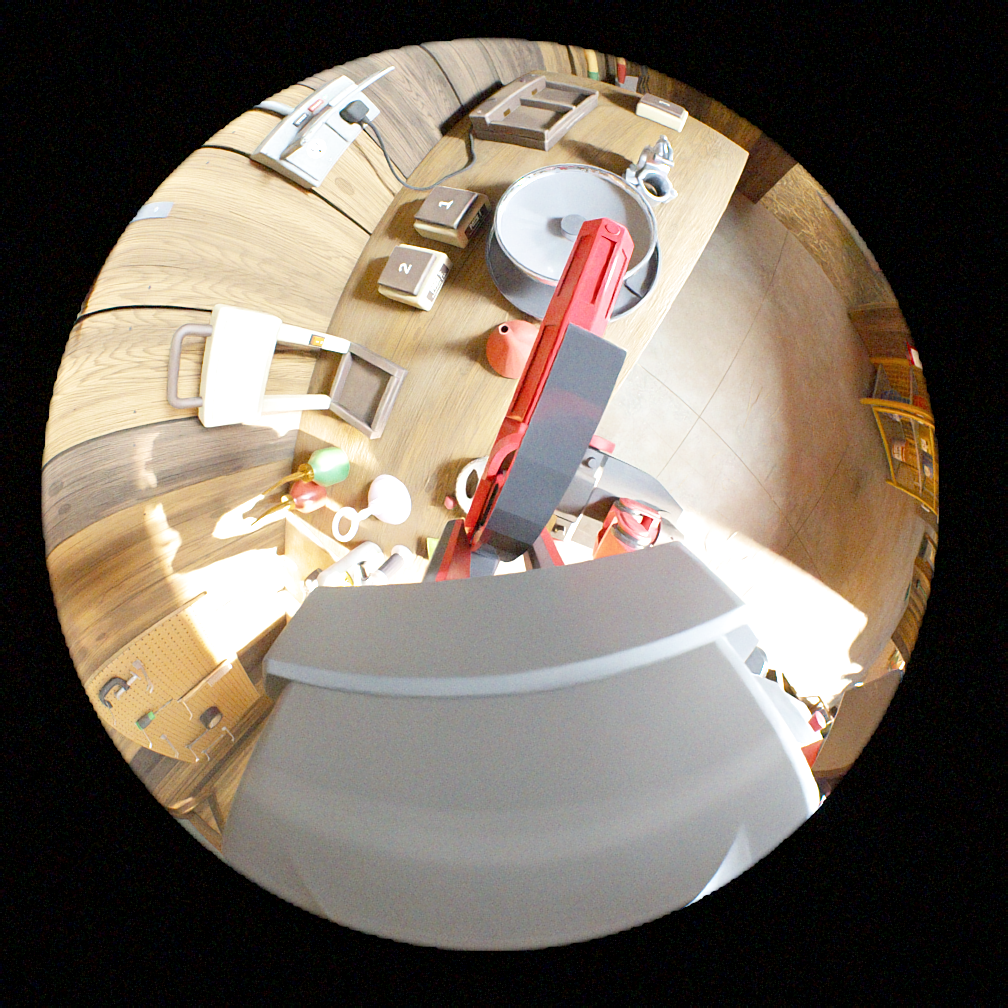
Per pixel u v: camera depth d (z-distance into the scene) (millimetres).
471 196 253
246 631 658
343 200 243
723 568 1176
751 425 920
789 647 1141
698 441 1040
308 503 521
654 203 212
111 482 129
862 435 581
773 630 1161
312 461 454
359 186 239
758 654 283
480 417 425
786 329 674
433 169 273
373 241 354
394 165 246
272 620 818
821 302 478
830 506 818
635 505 928
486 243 308
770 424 877
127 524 176
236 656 600
